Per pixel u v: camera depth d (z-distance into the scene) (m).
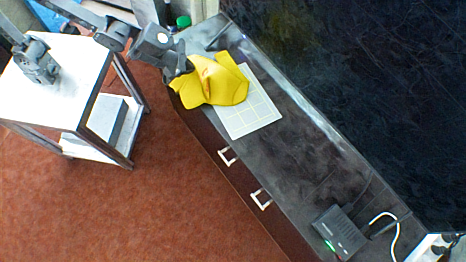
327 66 0.627
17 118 0.836
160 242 1.305
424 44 0.400
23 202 1.320
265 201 0.830
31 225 1.278
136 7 1.580
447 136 0.456
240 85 0.838
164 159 1.474
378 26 0.453
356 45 0.520
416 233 0.718
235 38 0.947
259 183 0.752
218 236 1.337
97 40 0.619
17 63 0.774
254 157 0.777
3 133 1.464
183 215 1.365
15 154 1.417
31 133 1.073
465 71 0.366
